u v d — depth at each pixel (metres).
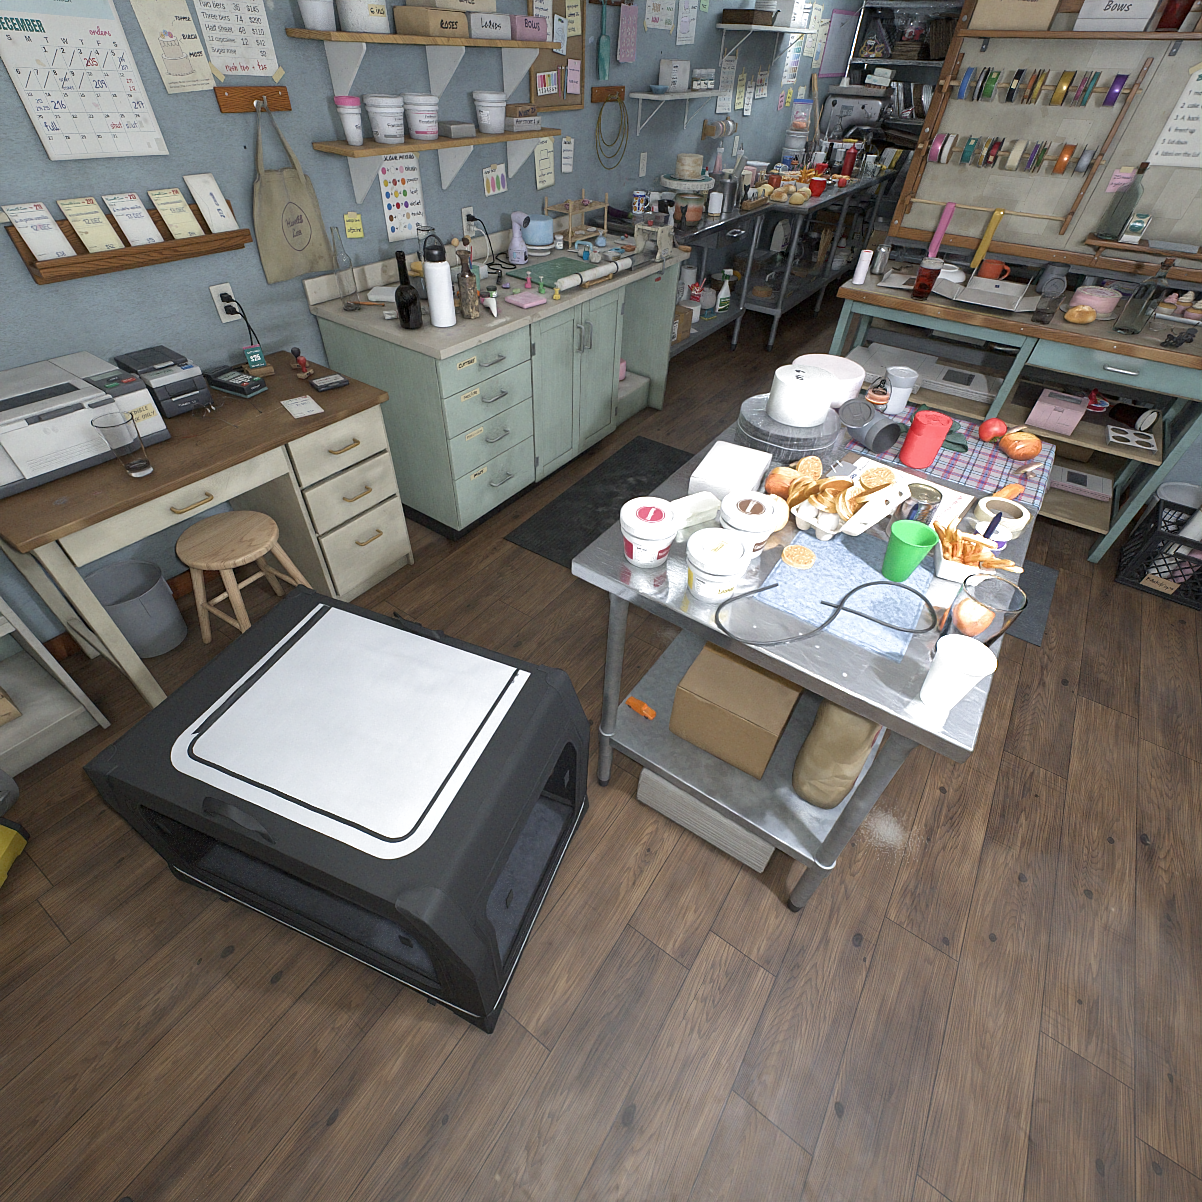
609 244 3.202
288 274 2.189
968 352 3.134
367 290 2.483
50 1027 1.369
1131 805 1.875
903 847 1.742
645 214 2.933
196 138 1.855
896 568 1.175
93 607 1.619
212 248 1.929
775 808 1.510
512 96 2.715
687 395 3.939
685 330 3.798
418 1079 1.319
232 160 1.951
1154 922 1.625
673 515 1.171
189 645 2.199
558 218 3.232
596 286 2.654
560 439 2.926
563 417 2.870
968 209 2.819
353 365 2.388
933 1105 1.325
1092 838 1.789
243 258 2.086
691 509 1.310
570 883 1.630
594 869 1.659
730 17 3.671
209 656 2.164
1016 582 1.223
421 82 2.351
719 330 4.861
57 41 1.553
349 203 2.307
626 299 3.491
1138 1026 1.451
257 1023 1.383
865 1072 1.360
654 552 1.176
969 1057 1.389
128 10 1.637
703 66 3.775
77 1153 1.225
